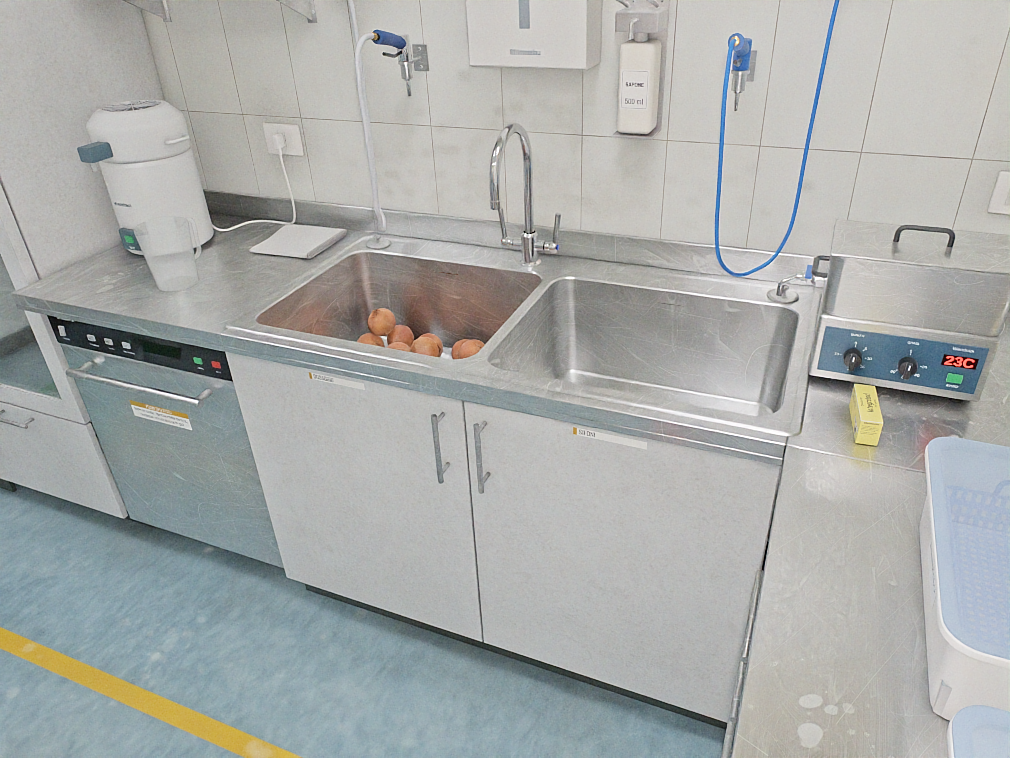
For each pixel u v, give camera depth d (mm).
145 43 2070
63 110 1886
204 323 1642
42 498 2559
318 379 1596
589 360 1857
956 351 1210
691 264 1768
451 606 1814
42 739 1783
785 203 1630
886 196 1544
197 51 2040
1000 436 1184
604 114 1689
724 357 1710
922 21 1374
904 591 924
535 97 1732
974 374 1217
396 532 1754
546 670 1893
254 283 1819
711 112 1597
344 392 1585
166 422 1943
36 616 2111
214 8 1952
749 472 1283
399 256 1941
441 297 1948
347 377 1558
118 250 2050
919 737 761
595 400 1318
